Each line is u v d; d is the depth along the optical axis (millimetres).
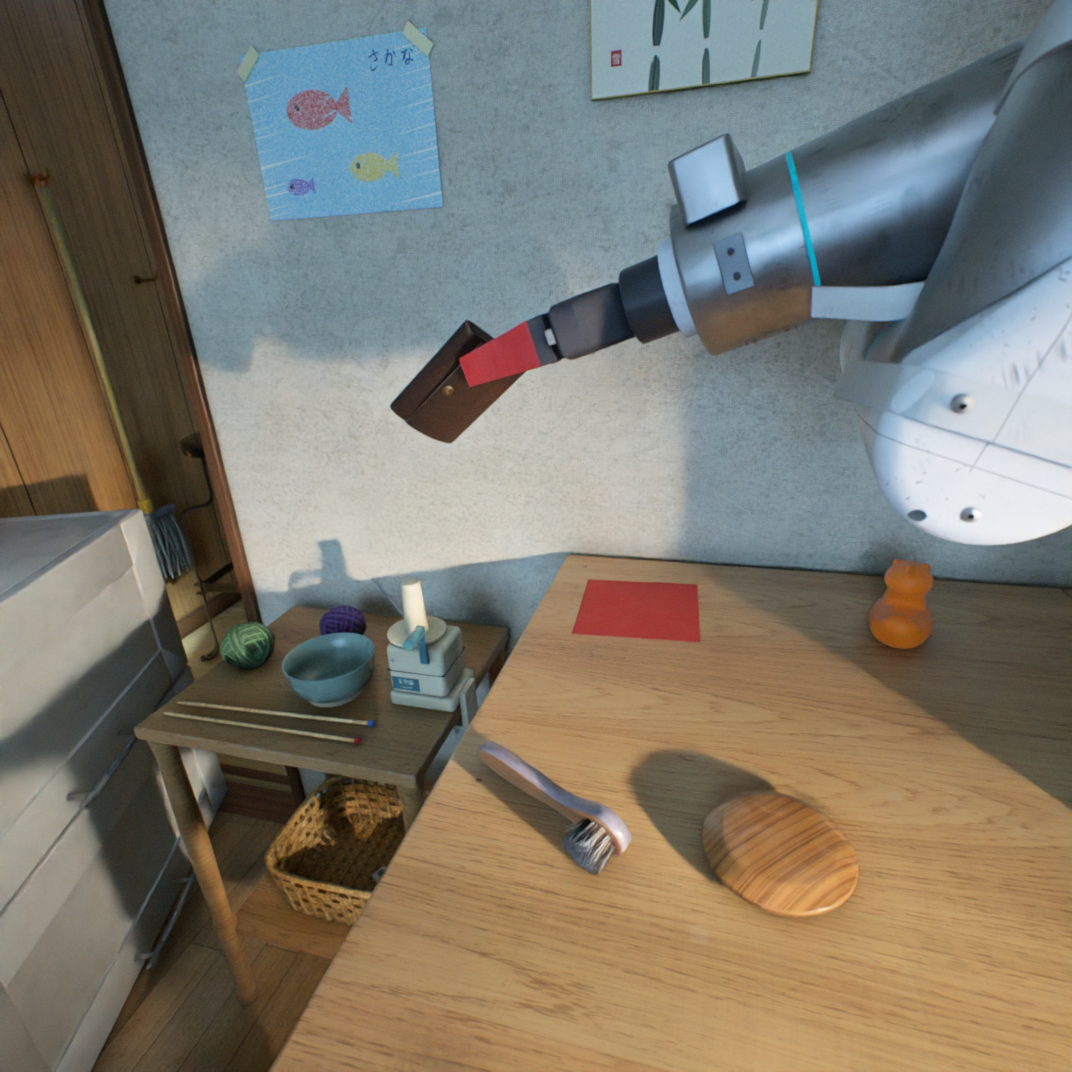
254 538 1219
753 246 359
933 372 262
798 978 401
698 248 371
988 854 479
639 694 680
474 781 572
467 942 432
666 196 816
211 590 2113
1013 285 251
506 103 824
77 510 1955
